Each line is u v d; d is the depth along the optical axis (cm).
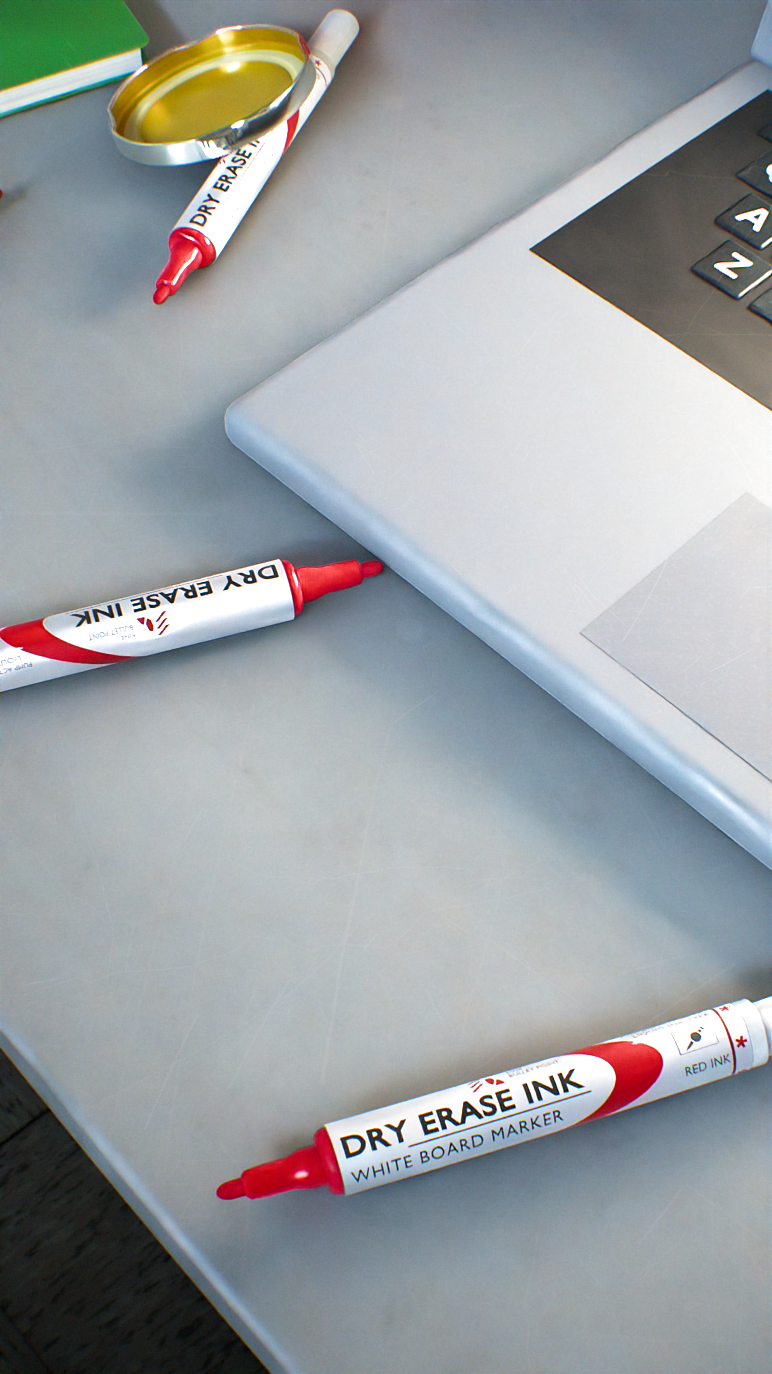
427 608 46.8
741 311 50.8
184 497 48.8
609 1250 37.4
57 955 41.1
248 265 54.0
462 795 43.6
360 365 49.4
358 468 47.3
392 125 57.8
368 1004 40.5
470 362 49.5
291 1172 37.2
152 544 47.9
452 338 50.0
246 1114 39.0
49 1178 113.0
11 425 50.3
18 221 55.1
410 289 51.1
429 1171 38.3
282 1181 37.1
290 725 44.7
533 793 43.7
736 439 48.0
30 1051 39.8
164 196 55.7
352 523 46.9
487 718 44.9
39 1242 110.6
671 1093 38.7
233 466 49.4
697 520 46.4
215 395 50.9
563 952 41.3
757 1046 38.7
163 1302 108.6
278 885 42.2
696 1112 39.1
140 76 58.3
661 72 59.6
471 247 52.2
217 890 42.1
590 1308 36.7
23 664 44.2
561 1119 37.9
